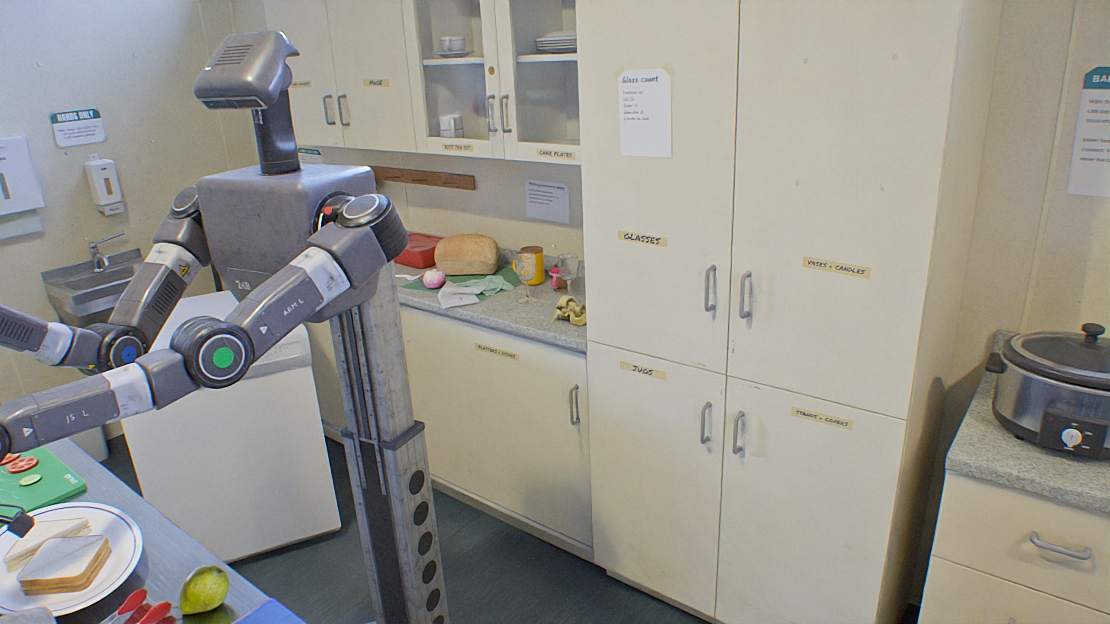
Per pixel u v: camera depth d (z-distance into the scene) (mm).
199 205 1368
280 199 1221
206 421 2364
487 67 2276
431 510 1755
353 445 1664
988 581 1521
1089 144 1644
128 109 3341
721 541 2037
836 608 1863
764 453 1860
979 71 1559
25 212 3029
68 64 3106
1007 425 1515
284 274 1134
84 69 3160
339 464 3237
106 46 3213
